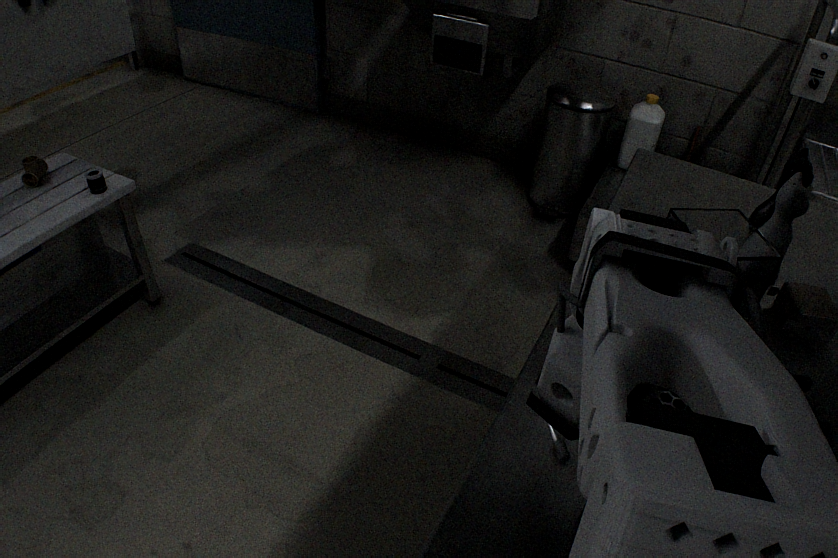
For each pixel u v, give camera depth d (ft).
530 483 1.225
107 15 10.099
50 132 8.843
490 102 8.290
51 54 9.377
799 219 2.207
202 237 6.821
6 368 4.458
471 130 8.709
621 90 7.301
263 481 4.403
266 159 8.422
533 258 6.933
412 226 7.286
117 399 4.881
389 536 4.137
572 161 7.133
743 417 0.466
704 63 6.621
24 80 9.093
